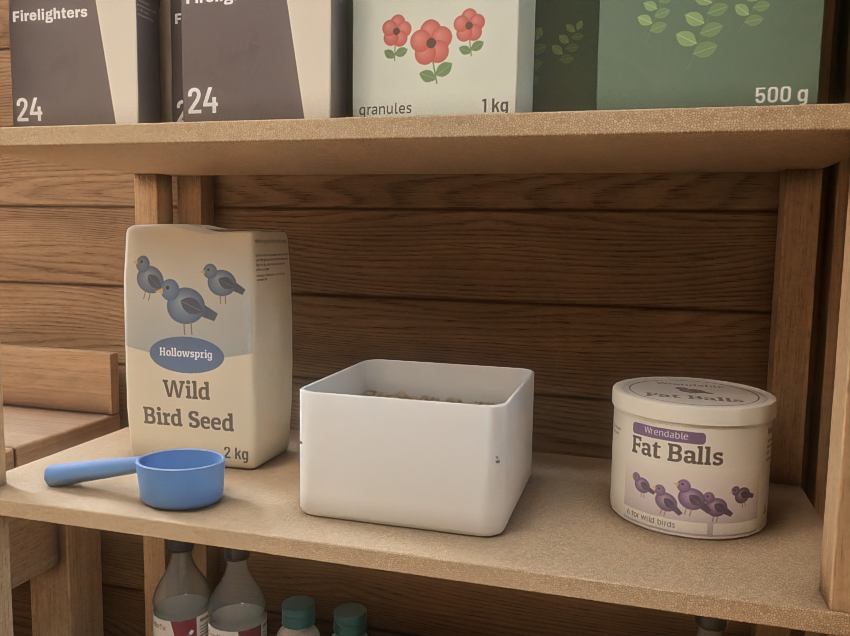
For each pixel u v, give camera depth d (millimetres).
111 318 1136
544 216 945
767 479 694
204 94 677
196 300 836
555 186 938
